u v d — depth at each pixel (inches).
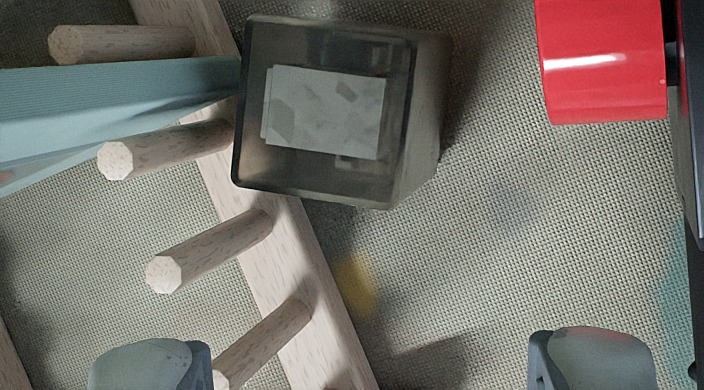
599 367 4.58
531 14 10.18
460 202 10.61
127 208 11.47
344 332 10.67
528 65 10.26
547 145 10.33
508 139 10.41
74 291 11.77
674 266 10.22
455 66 10.42
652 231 10.22
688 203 7.97
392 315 10.95
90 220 11.60
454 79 10.44
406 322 10.93
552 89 8.13
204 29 10.39
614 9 7.81
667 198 10.14
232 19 10.88
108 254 11.61
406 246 10.81
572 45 7.93
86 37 8.28
